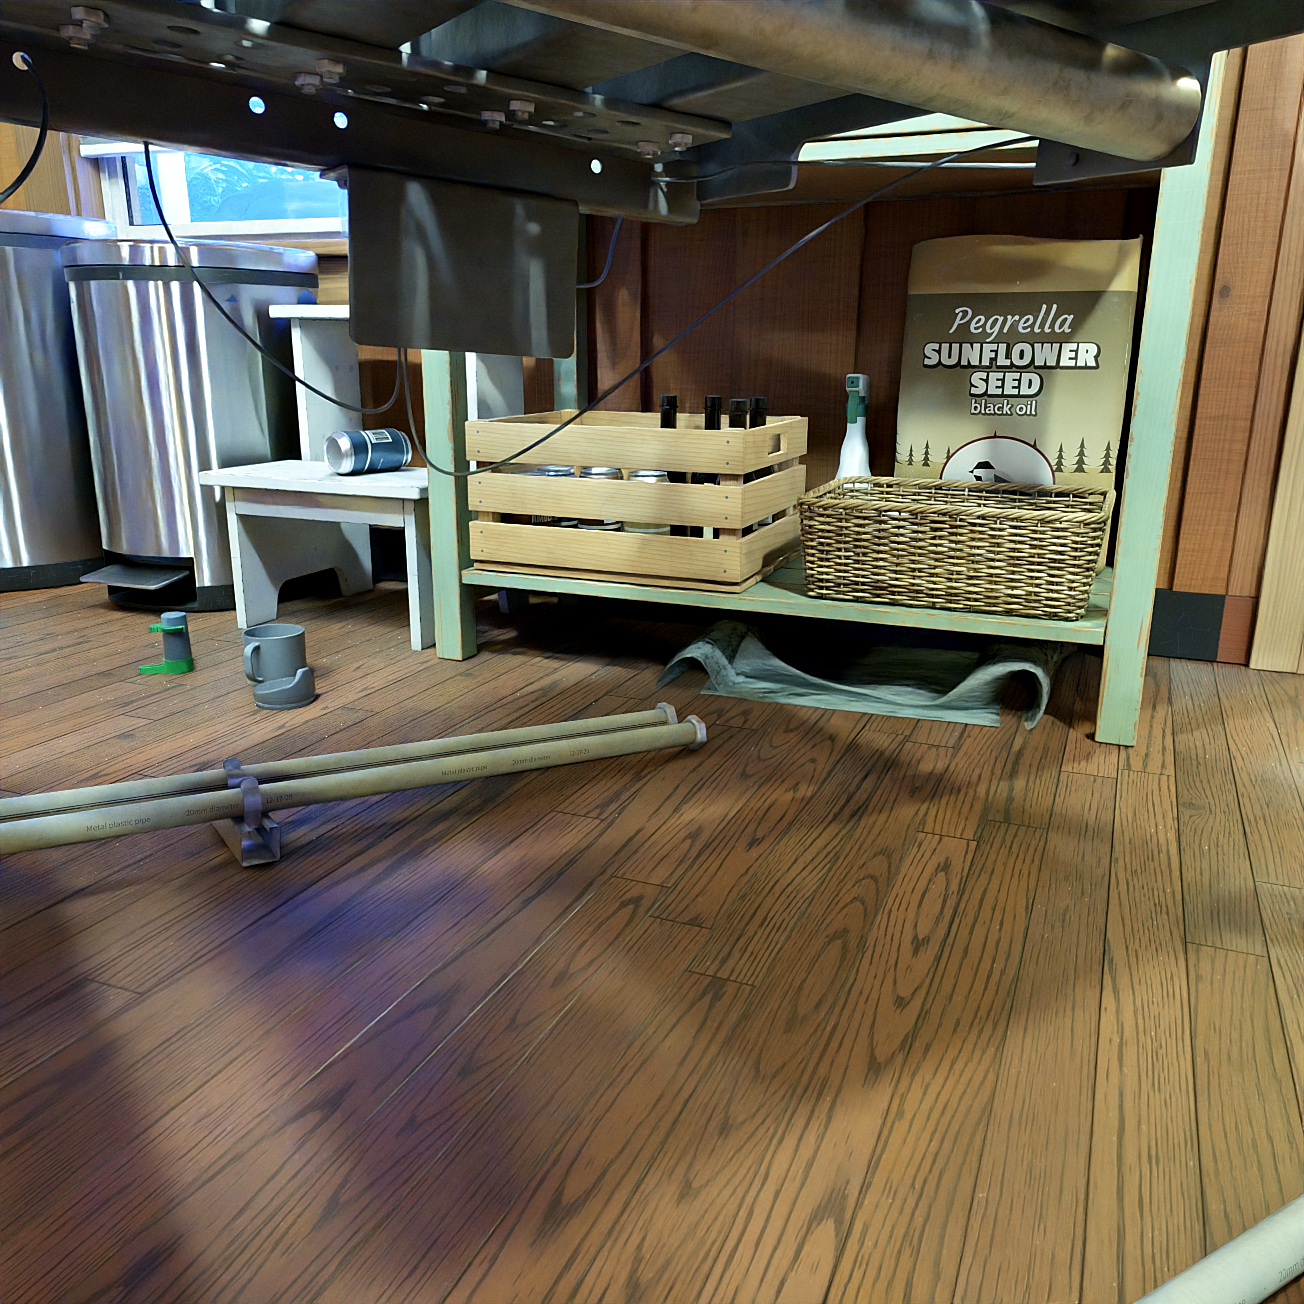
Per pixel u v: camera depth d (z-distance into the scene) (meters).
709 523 1.454
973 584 1.360
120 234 2.351
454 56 0.936
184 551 1.906
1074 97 0.685
